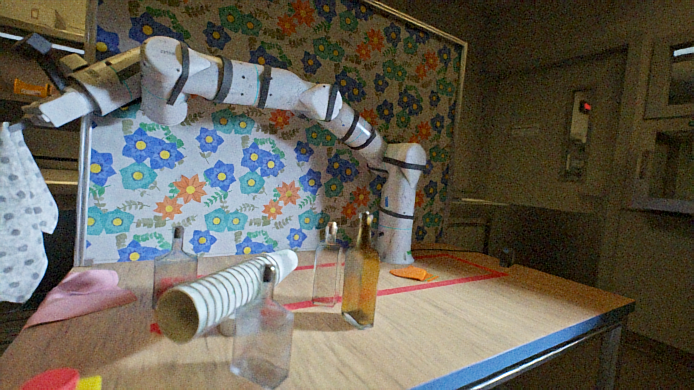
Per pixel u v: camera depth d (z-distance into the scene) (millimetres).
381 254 1072
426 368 479
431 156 1405
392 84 1255
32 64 1463
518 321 678
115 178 811
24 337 468
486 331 618
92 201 790
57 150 1466
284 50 1013
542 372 1676
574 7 2456
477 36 3076
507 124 2949
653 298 1981
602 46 2275
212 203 939
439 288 844
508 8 2936
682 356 1857
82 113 619
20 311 1205
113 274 657
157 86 643
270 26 983
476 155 3138
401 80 1277
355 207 1213
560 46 2529
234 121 952
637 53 2103
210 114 915
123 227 829
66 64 637
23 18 1228
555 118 2590
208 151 921
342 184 1173
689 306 1846
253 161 992
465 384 497
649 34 2064
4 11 1199
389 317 643
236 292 493
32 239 588
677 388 1639
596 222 2310
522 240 2770
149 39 616
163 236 879
